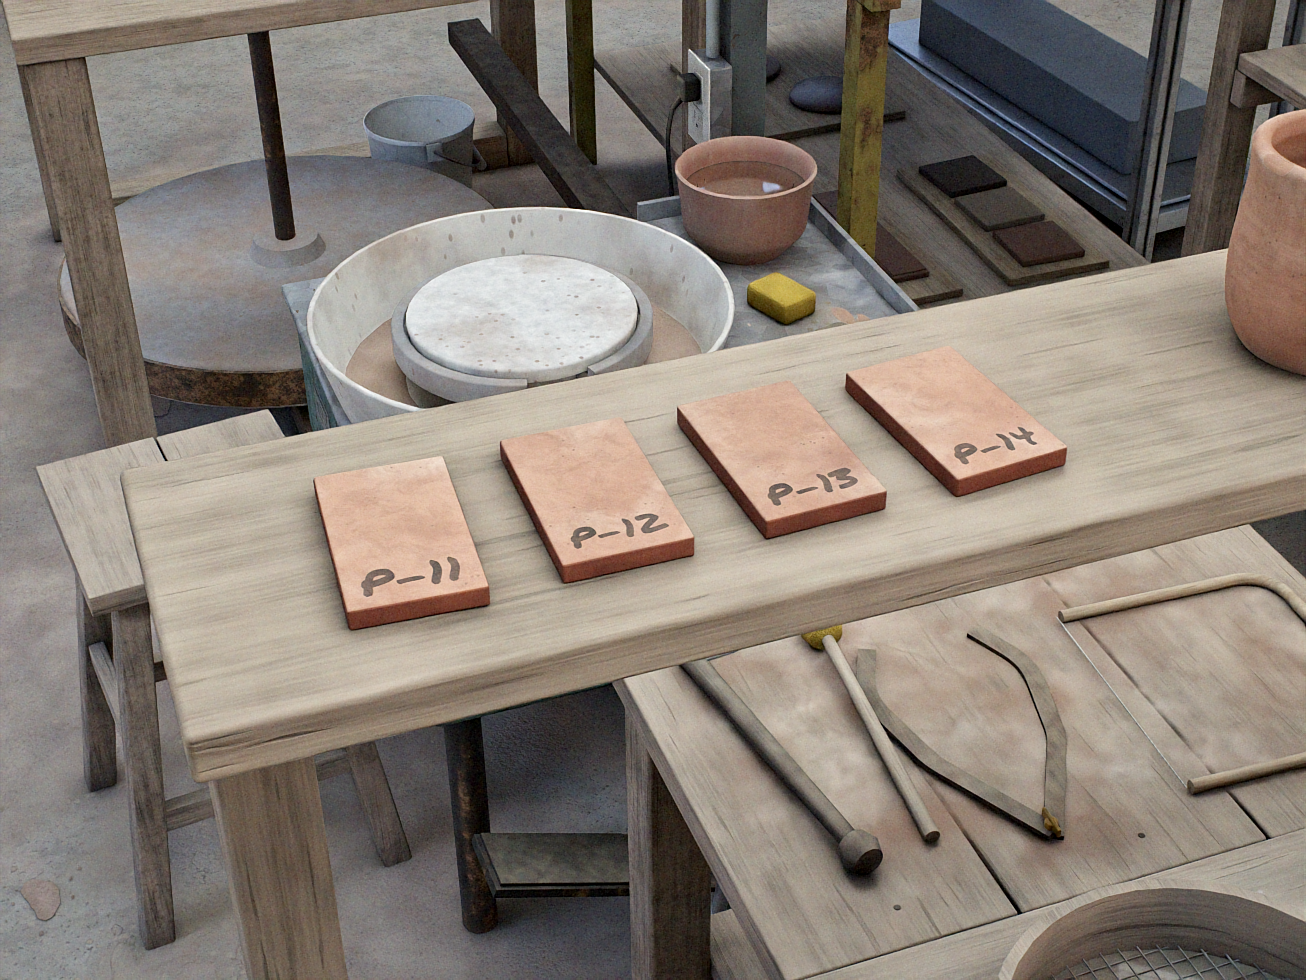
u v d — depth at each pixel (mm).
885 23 2398
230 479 739
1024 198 3070
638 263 2209
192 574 691
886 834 1330
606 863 2023
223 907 2185
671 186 2510
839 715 1431
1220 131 2460
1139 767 1382
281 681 642
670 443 757
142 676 1988
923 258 2935
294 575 690
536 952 2127
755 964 1789
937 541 703
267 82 2870
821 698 1446
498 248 2239
